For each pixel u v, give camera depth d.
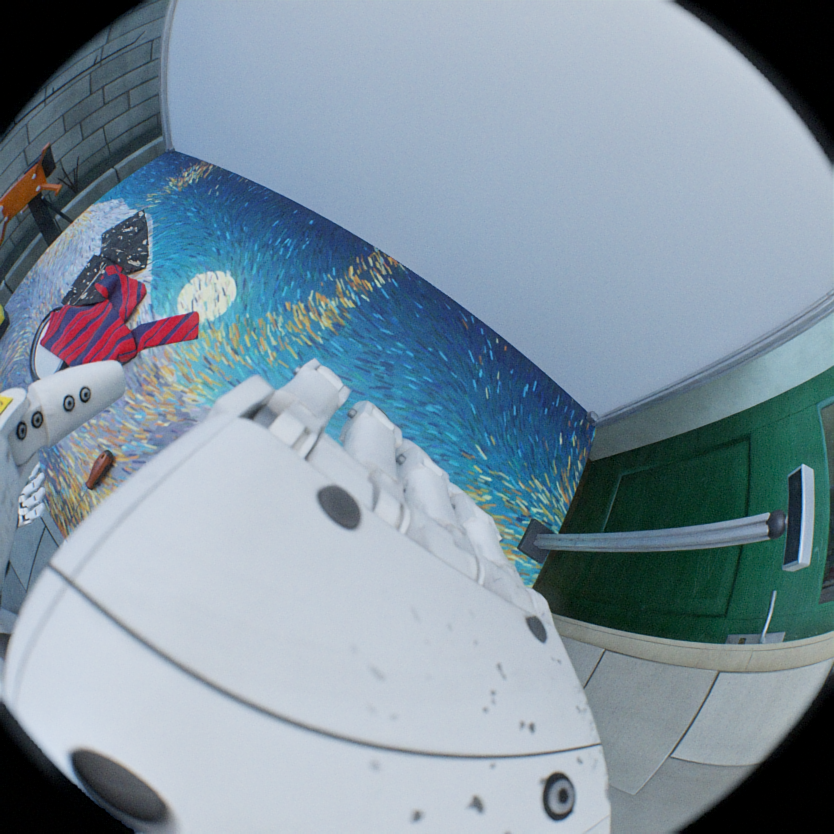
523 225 0.405
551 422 0.596
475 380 0.574
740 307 0.255
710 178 0.168
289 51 0.249
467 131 0.318
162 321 0.445
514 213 0.396
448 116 0.308
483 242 0.470
